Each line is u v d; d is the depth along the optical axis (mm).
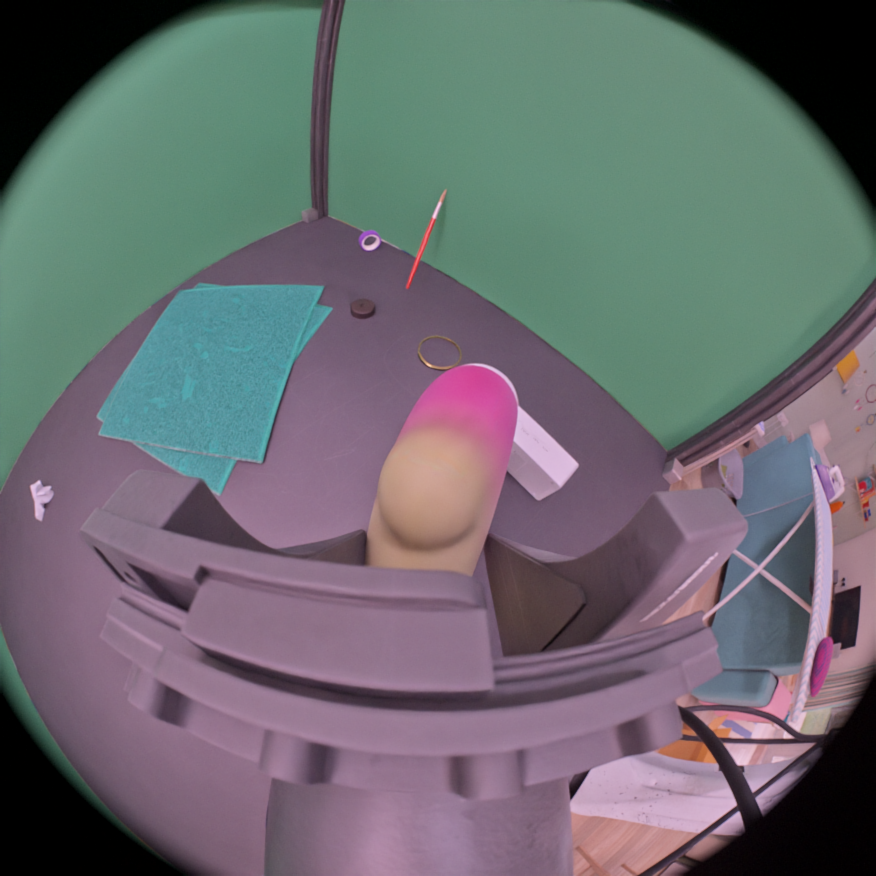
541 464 315
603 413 443
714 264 213
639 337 361
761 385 245
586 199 274
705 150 119
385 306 455
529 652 76
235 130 255
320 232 537
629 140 175
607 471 397
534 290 432
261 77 183
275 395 350
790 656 384
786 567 719
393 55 194
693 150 131
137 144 131
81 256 183
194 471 293
